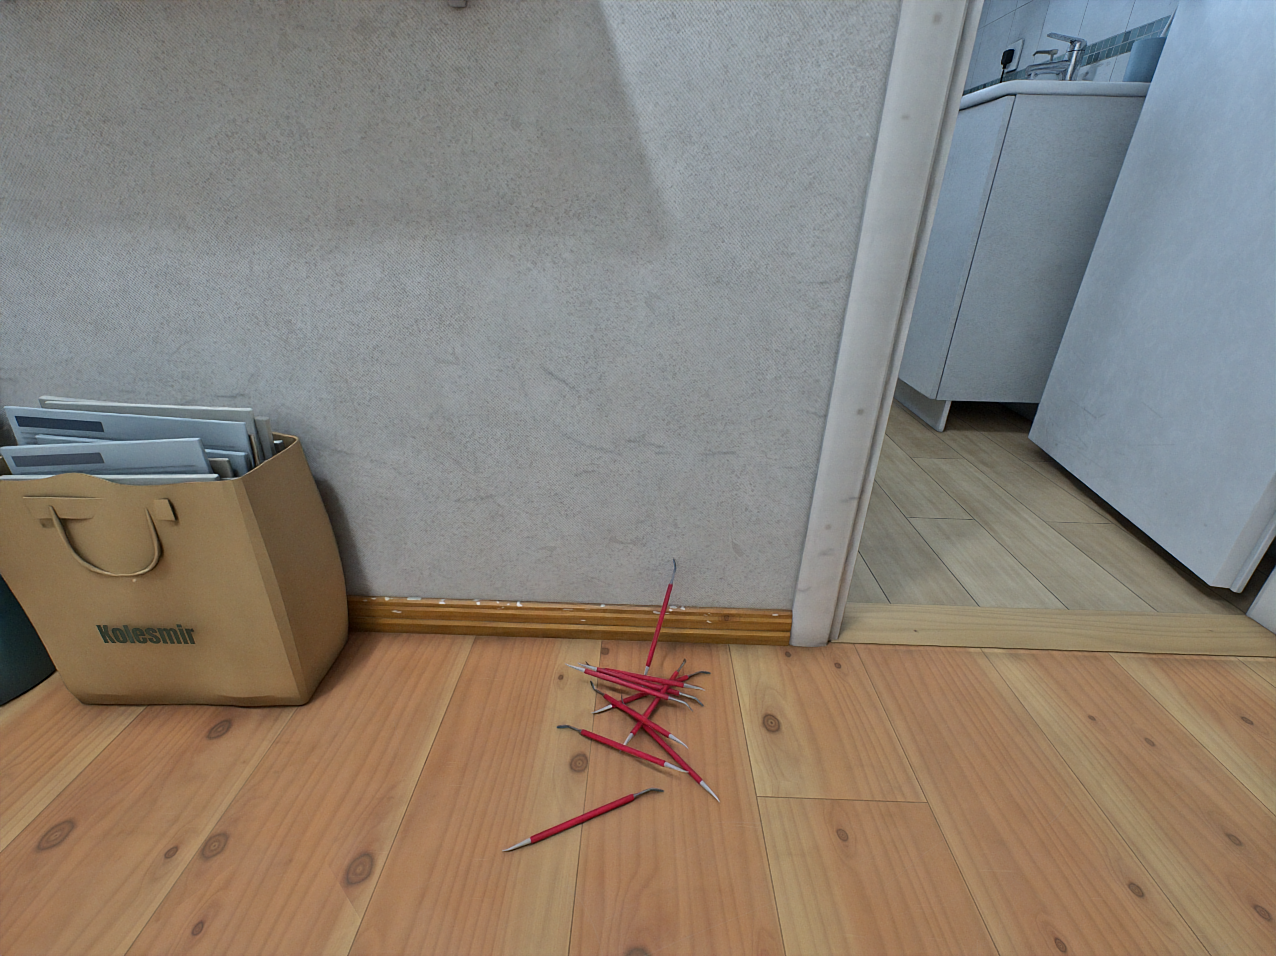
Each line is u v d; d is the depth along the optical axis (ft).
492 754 2.210
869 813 2.028
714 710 2.428
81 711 2.350
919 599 3.158
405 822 1.961
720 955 1.633
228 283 2.153
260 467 2.052
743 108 1.872
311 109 1.902
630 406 2.328
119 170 1.995
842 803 2.060
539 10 1.773
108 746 2.204
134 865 1.816
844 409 2.264
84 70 1.869
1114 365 4.079
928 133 1.855
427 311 2.181
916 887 1.809
